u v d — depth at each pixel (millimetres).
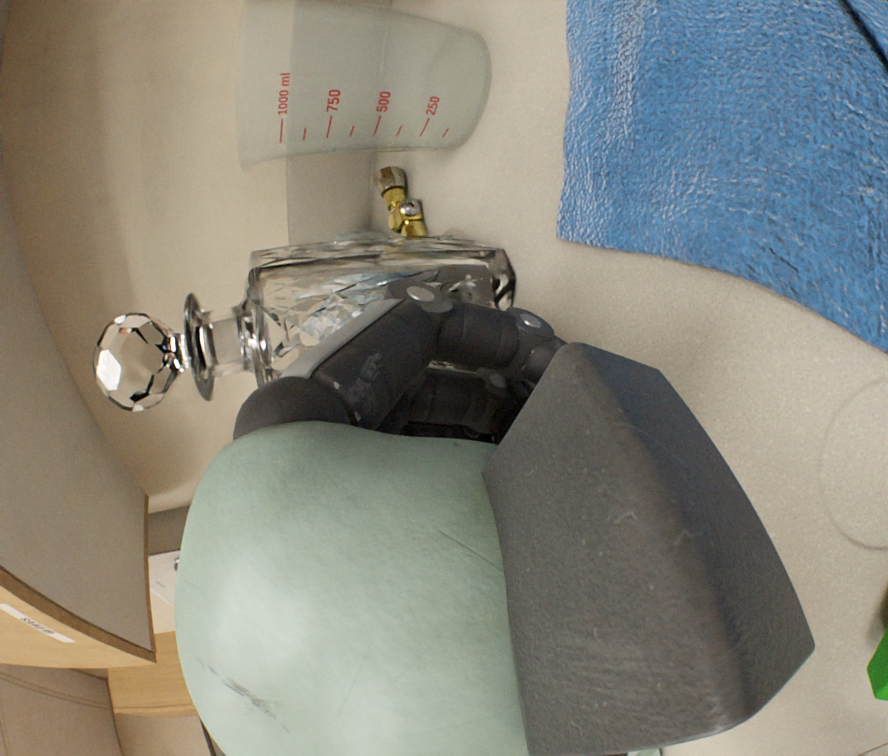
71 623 219
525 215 181
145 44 170
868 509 51
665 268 116
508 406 112
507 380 117
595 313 156
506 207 193
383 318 74
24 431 235
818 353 68
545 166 156
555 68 125
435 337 86
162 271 356
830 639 54
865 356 51
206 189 321
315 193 368
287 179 345
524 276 195
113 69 169
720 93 65
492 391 111
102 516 377
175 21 168
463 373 112
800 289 66
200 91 242
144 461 519
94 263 300
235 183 333
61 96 150
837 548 60
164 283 367
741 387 97
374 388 61
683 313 114
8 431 206
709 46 57
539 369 99
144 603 410
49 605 195
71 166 213
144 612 397
